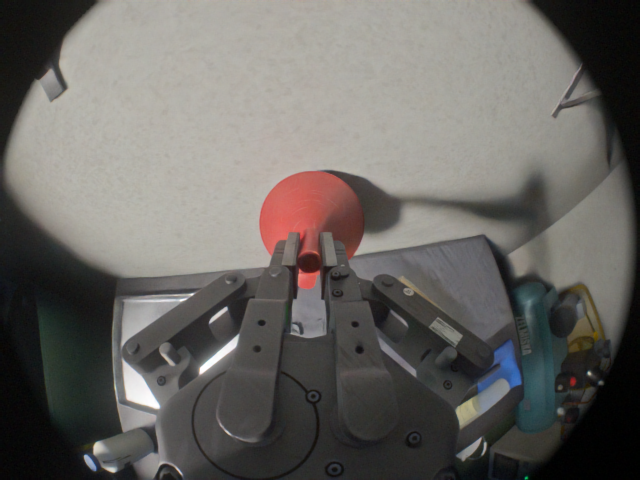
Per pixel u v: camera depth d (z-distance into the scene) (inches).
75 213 6.13
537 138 6.45
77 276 12.81
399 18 2.95
